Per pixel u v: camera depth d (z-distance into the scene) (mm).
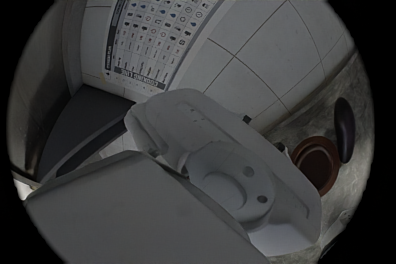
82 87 231
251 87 257
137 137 72
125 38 163
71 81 175
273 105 295
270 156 73
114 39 159
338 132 113
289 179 58
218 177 59
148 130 80
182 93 112
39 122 92
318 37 82
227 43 178
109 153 747
